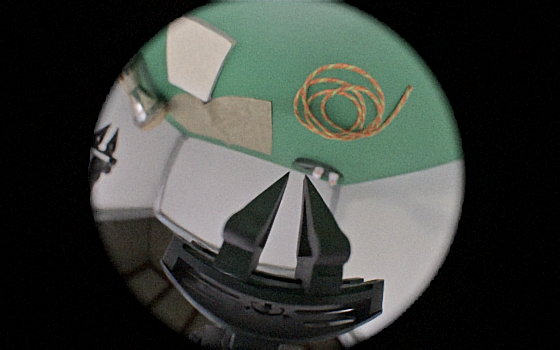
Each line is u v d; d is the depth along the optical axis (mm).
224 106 245
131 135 201
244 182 626
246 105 237
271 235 581
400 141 141
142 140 286
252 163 655
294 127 282
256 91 189
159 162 468
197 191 576
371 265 213
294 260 559
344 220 498
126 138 175
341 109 166
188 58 80
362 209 402
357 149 258
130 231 442
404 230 161
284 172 667
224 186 607
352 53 59
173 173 570
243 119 296
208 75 133
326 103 169
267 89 178
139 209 319
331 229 51
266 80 156
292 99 189
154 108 172
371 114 137
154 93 153
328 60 86
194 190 574
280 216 611
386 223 246
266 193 73
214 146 648
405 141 130
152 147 376
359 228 372
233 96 212
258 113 260
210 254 58
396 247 161
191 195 565
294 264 552
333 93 129
